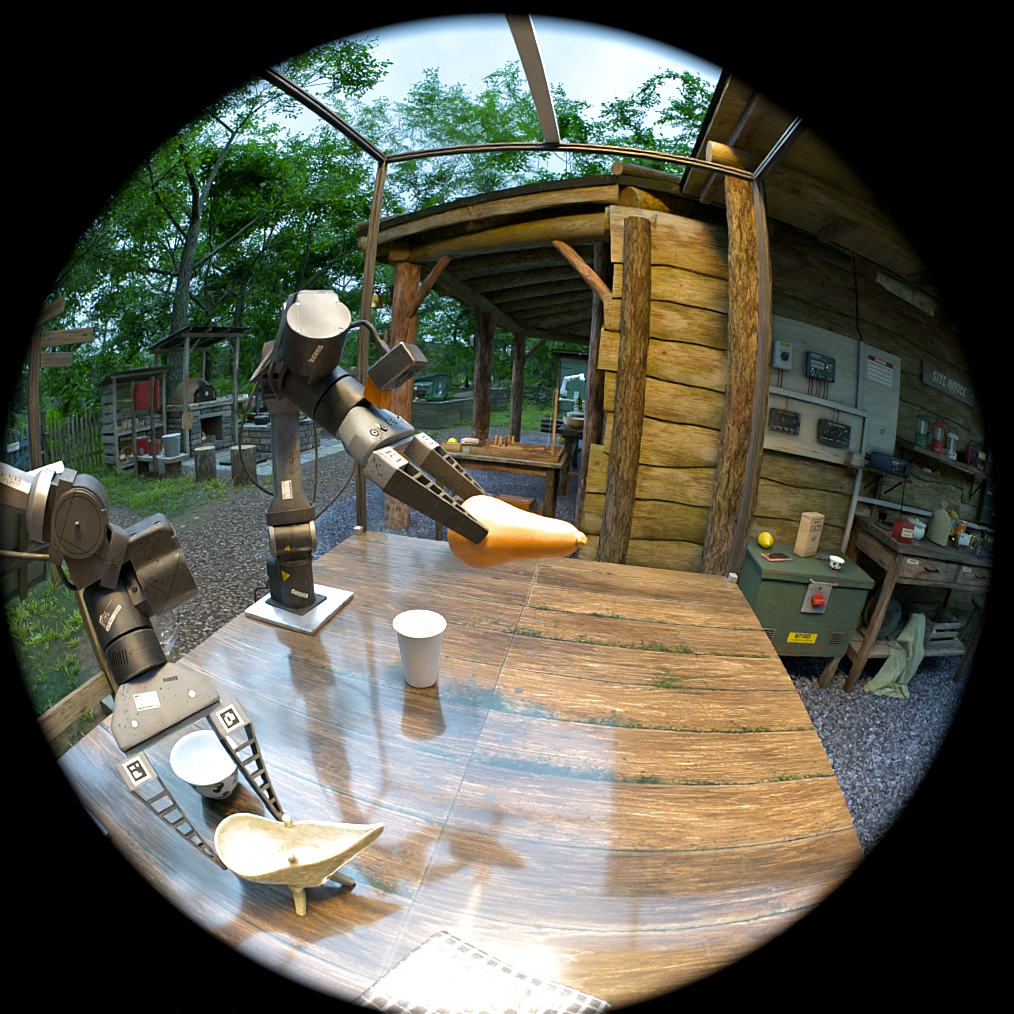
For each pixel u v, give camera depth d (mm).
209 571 2629
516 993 158
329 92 8848
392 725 514
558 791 427
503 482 5519
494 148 805
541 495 5047
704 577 999
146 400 4624
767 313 798
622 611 836
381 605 806
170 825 199
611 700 584
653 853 334
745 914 234
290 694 539
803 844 295
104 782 286
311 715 508
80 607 979
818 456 1840
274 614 713
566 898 291
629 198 1825
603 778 444
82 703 918
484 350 5657
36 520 181
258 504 4112
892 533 1498
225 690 516
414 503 362
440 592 875
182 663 546
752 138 952
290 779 399
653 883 297
